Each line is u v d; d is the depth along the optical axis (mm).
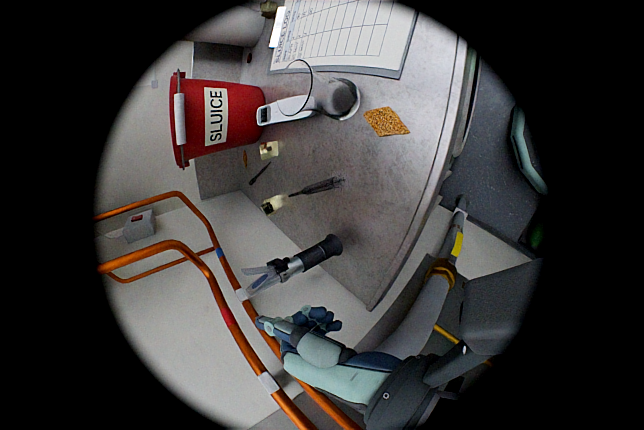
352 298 301
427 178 153
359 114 186
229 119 283
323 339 100
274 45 235
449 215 701
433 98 118
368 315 270
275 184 389
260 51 287
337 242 277
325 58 180
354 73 166
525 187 464
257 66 314
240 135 332
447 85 103
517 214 523
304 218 338
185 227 402
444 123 116
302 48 198
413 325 180
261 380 123
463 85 90
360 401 60
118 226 320
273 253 379
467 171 693
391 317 263
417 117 138
